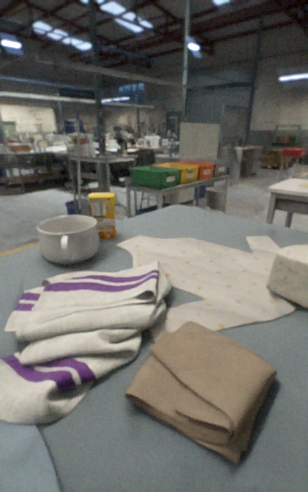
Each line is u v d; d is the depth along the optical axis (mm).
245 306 386
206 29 10197
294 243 609
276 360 297
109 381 273
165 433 225
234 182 6392
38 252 567
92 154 2869
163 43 11506
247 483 192
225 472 199
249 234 663
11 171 6671
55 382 241
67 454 210
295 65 9618
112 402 251
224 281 451
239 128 7269
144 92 14397
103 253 562
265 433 224
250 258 533
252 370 252
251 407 221
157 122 14439
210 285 440
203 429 215
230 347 283
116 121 16459
